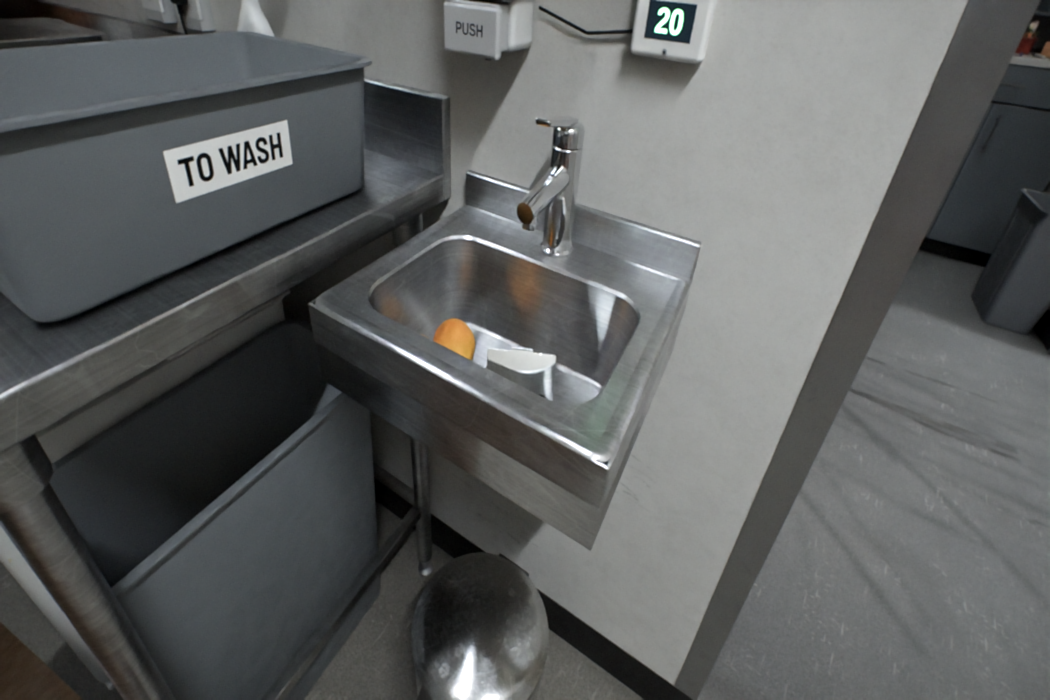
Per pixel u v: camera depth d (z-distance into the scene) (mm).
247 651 837
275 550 824
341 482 937
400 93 791
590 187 696
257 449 1019
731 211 606
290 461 792
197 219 521
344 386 599
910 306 2541
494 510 1137
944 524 1509
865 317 570
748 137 565
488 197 785
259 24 794
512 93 706
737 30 532
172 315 471
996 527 1513
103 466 760
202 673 756
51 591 481
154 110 451
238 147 535
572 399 662
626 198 673
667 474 819
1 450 381
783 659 1180
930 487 1619
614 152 658
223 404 921
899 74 475
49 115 382
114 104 417
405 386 524
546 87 675
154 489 842
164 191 482
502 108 724
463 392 474
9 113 569
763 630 1229
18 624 1134
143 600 624
